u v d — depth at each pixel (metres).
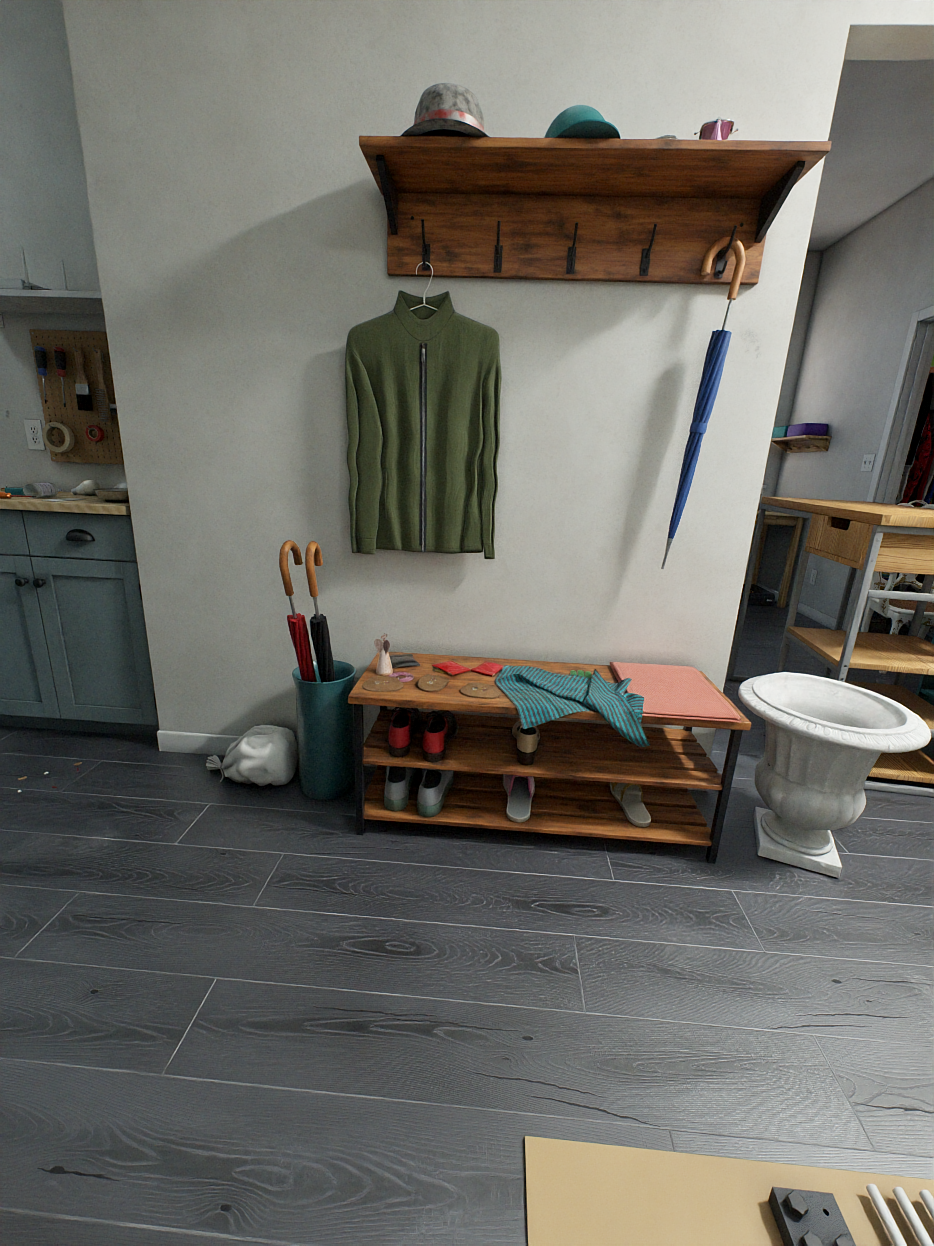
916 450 4.212
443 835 1.617
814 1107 0.960
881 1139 0.918
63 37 1.788
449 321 1.492
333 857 1.510
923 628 3.360
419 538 1.669
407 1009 1.101
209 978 1.147
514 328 1.538
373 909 1.341
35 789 1.750
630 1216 0.805
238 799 1.744
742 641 3.623
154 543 1.788
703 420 1.496
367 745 1.618
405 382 1.545
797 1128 0.928
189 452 1.697
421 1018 1.084
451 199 1.443
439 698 1.470
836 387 4.137
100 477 2.194
